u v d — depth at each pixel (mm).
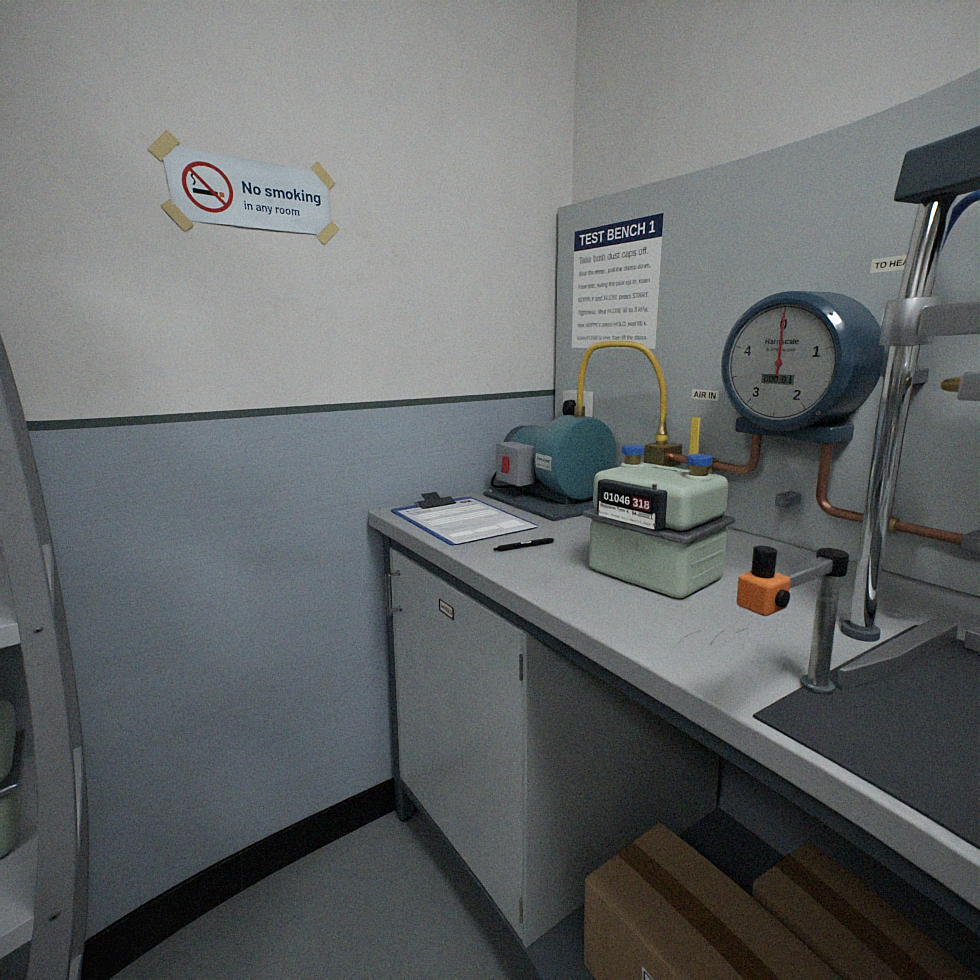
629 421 1573
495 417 1715
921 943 1137
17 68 1078
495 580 1082
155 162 1170
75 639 1242
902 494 1083
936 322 746
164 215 1189
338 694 1600
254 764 1505
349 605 1567
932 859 564
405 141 1423
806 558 1186
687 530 982
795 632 895
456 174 1510
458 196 1524
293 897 1519
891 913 1171
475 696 1261
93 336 1162
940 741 666
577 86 1650
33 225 1099
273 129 1266
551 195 1681
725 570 1126
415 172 1450
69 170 1112
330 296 1391
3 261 1088
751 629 903
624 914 1100
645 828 1403
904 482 1078
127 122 1143
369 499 1541
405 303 1497
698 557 1001
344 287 1405
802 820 1419
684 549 972
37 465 1154
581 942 1245
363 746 1675
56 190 1107
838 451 1159
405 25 1381
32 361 1124
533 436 1588
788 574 658
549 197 1679
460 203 1531
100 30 1119
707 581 1037
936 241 753
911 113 1020
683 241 1369
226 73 1210
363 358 1462
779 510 1272
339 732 1623
